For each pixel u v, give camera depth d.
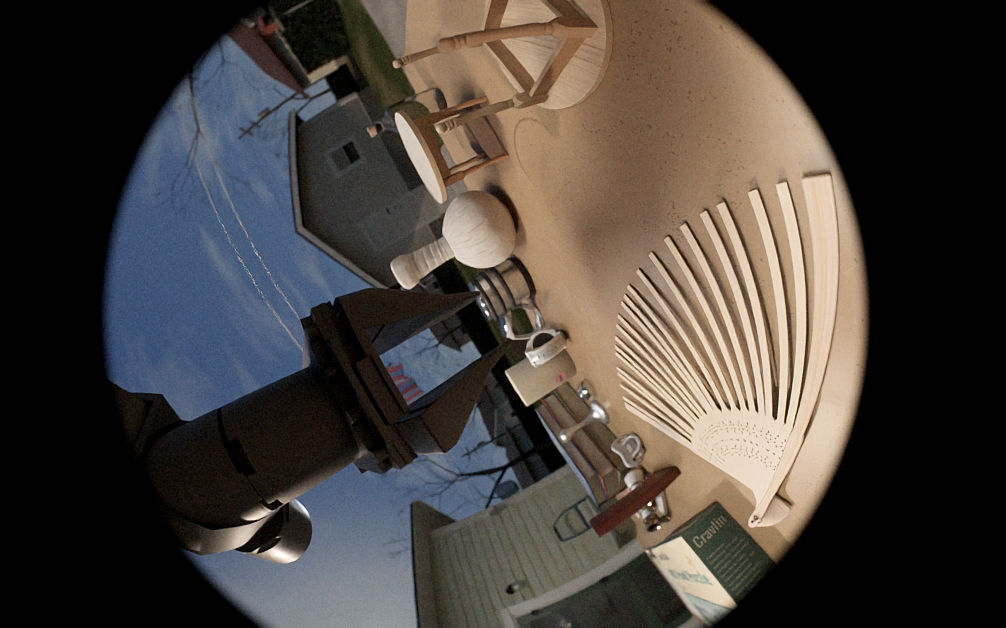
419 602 1.554
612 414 0.330
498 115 0.179
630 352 0.202
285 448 0.076
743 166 0.051
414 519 2.567
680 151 0.073
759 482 0.073
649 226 0.117
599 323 0.239
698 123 0.057
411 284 0.302
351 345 0.112
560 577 1.606
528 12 0.071
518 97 0.110
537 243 0.275
